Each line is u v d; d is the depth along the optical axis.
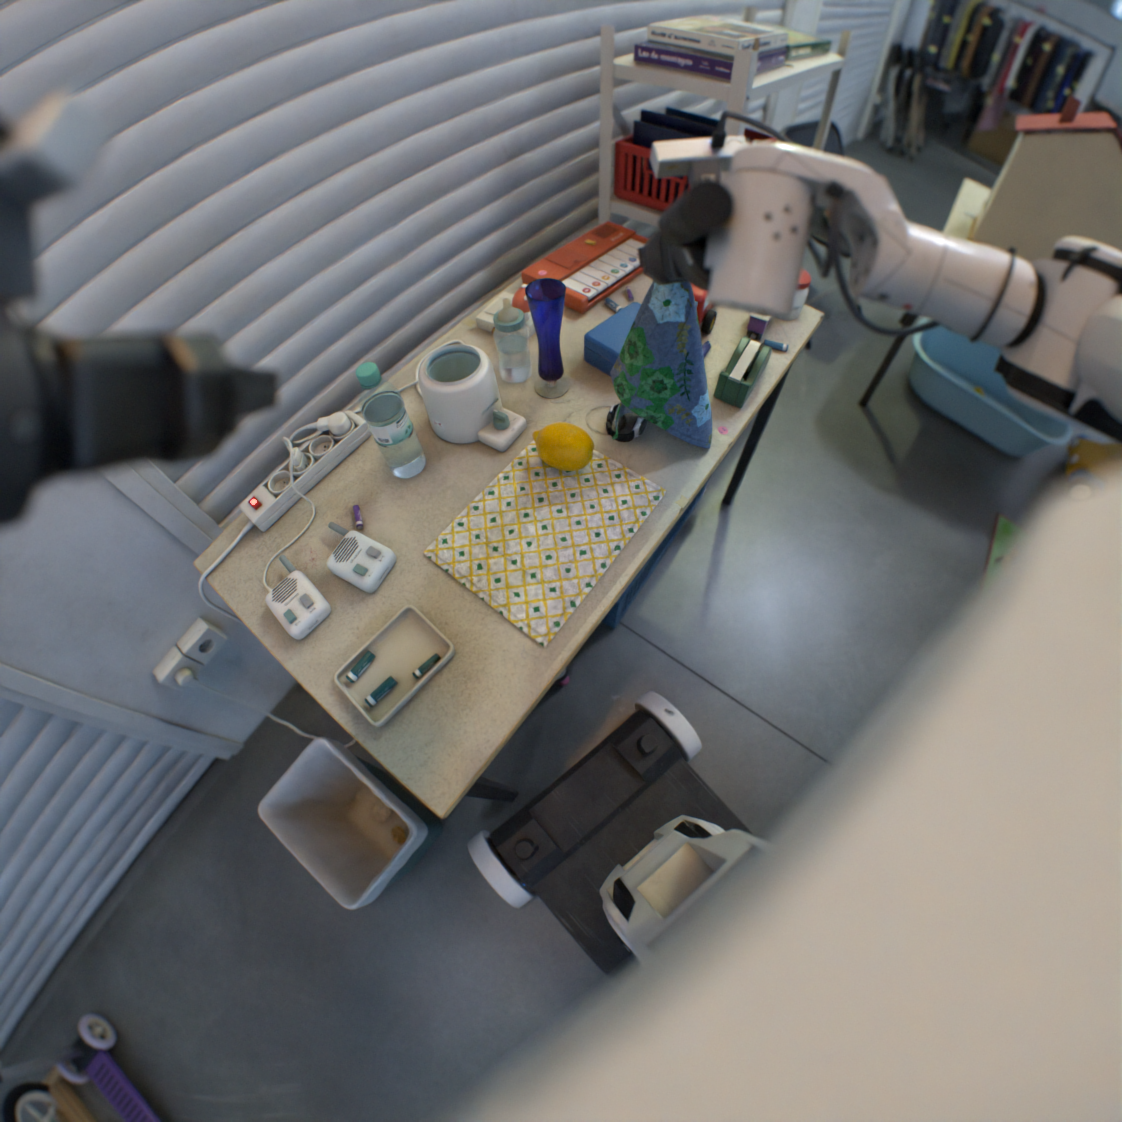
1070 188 0.864
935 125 3.699
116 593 0.790
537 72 0.894
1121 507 0.066
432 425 0.841
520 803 1.273
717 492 1.669
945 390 1.697
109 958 1.042
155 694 0.981
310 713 1.388
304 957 1.093
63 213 0.436
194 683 0.997
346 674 0.675
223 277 0.694
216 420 0.182
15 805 0.759
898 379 1.905
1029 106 2.290
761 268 0.314
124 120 0.426
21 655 0.656
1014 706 0.056
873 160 3.023
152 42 0.380
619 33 0.973
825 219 1.725
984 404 1.608
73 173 0.100
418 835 0.936
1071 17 3.825
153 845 1.207
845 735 1.307
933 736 0.062
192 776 1.260
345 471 0.834
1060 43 1.776
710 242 0.352
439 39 0.691
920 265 0.285
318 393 1.018
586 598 0.718
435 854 1.218
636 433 0.824
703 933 0.080
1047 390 0.281
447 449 0.845
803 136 1.535
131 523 0.756
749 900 0.070
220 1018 0.999
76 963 1.020
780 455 1.731
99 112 0.390
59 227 0.444
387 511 0.795
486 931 1.132
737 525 1.611
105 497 0.690
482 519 0.775
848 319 2.078
